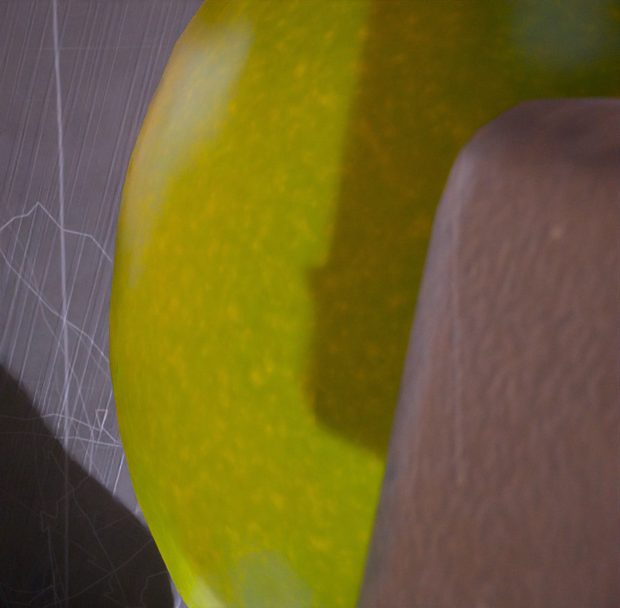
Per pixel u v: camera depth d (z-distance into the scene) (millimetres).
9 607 349
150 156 118
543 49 102
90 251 326
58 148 320
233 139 109
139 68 315
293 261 103
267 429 105
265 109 108
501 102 101
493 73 102
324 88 106
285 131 106
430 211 100
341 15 108
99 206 323
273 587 109
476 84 101
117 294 120
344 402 101
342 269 102
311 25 109
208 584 113
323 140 104
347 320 101
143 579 345
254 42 112
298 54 108
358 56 105
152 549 343
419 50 103
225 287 107
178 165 113
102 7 312
